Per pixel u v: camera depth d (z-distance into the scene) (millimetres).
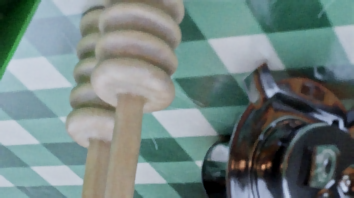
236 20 244
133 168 218
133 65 215
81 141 254
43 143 341
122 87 221
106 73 218
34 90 304
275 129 264
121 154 217
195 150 322
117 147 218
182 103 292
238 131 256
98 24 251
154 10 219
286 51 253
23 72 294
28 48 279
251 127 263
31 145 345
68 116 247
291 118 267
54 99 307
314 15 235
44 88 301
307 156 240
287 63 259
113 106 245
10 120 329
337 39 243
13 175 376
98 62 228
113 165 217
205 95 285
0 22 265
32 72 293
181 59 268
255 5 236
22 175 374
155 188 360
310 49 250
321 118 270
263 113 264
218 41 255
